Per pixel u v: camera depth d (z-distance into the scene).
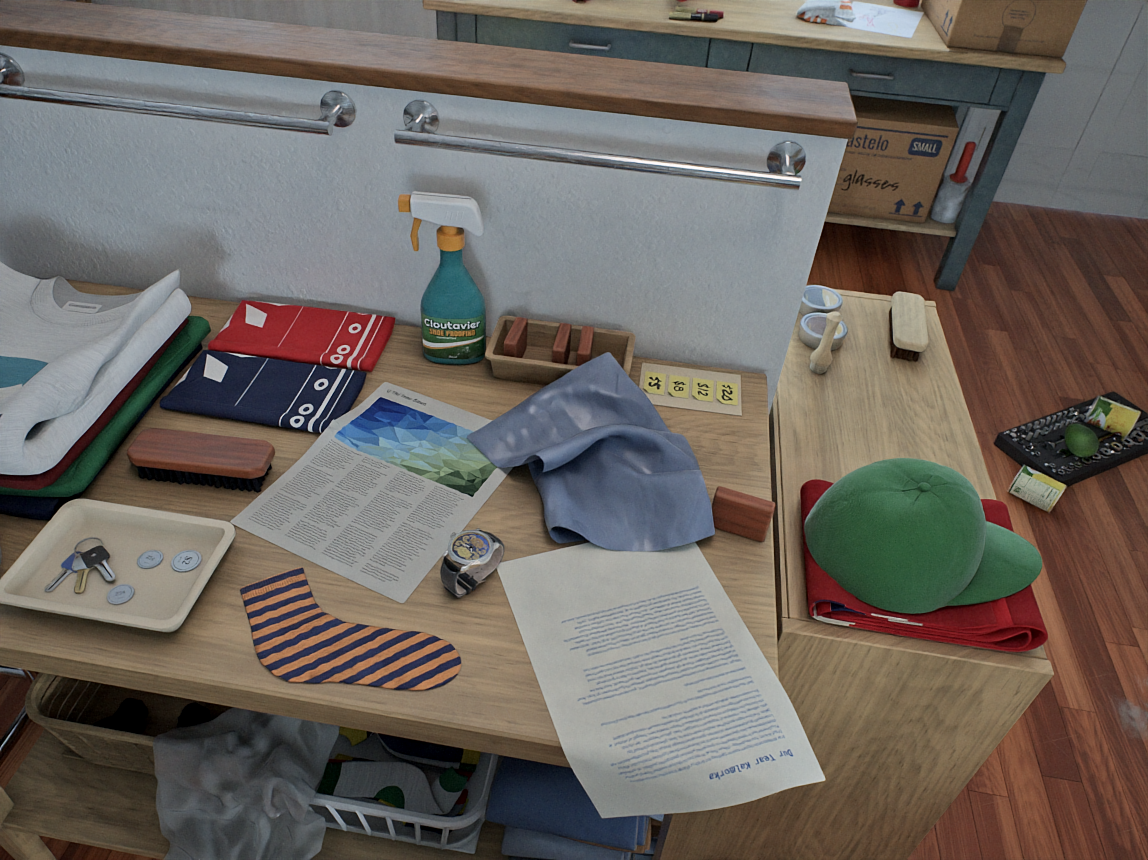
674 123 0.944
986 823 1.459
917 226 2.691
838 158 0.940
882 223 2.697
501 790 1.084
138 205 1.130
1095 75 2.970
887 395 1.299
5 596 0.770
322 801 1.113
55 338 0.974
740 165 0.963
